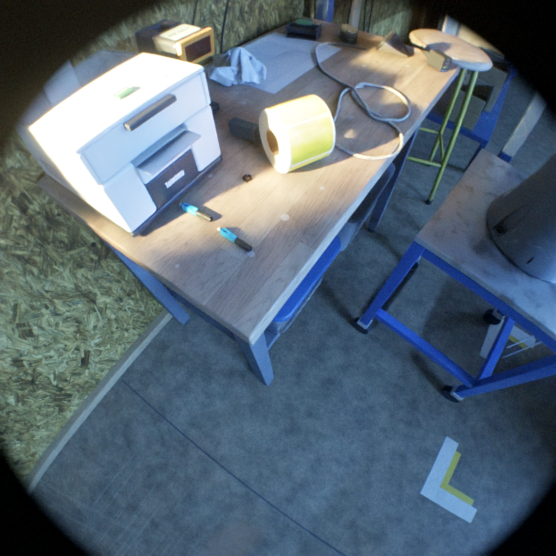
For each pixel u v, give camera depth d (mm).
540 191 456
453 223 578
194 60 372
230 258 371
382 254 1235
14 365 614
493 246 555
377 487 858
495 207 568
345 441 920
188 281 356
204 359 1035
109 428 924
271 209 407
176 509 825
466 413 952
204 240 383
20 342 606
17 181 438
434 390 989
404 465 885
